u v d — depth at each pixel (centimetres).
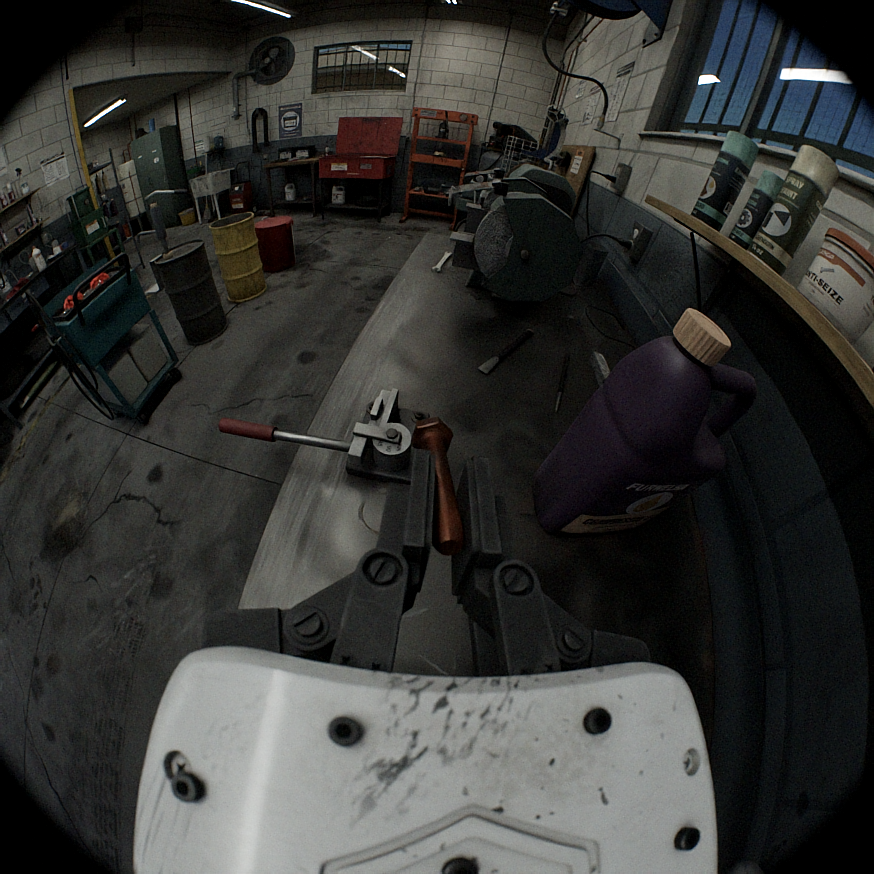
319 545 32.9
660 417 19.7
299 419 149.8
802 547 21.4
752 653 21.9
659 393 19.3
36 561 66.2
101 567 82.9
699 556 38.0
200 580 96.4
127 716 50.9
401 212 387.3
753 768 11.2
